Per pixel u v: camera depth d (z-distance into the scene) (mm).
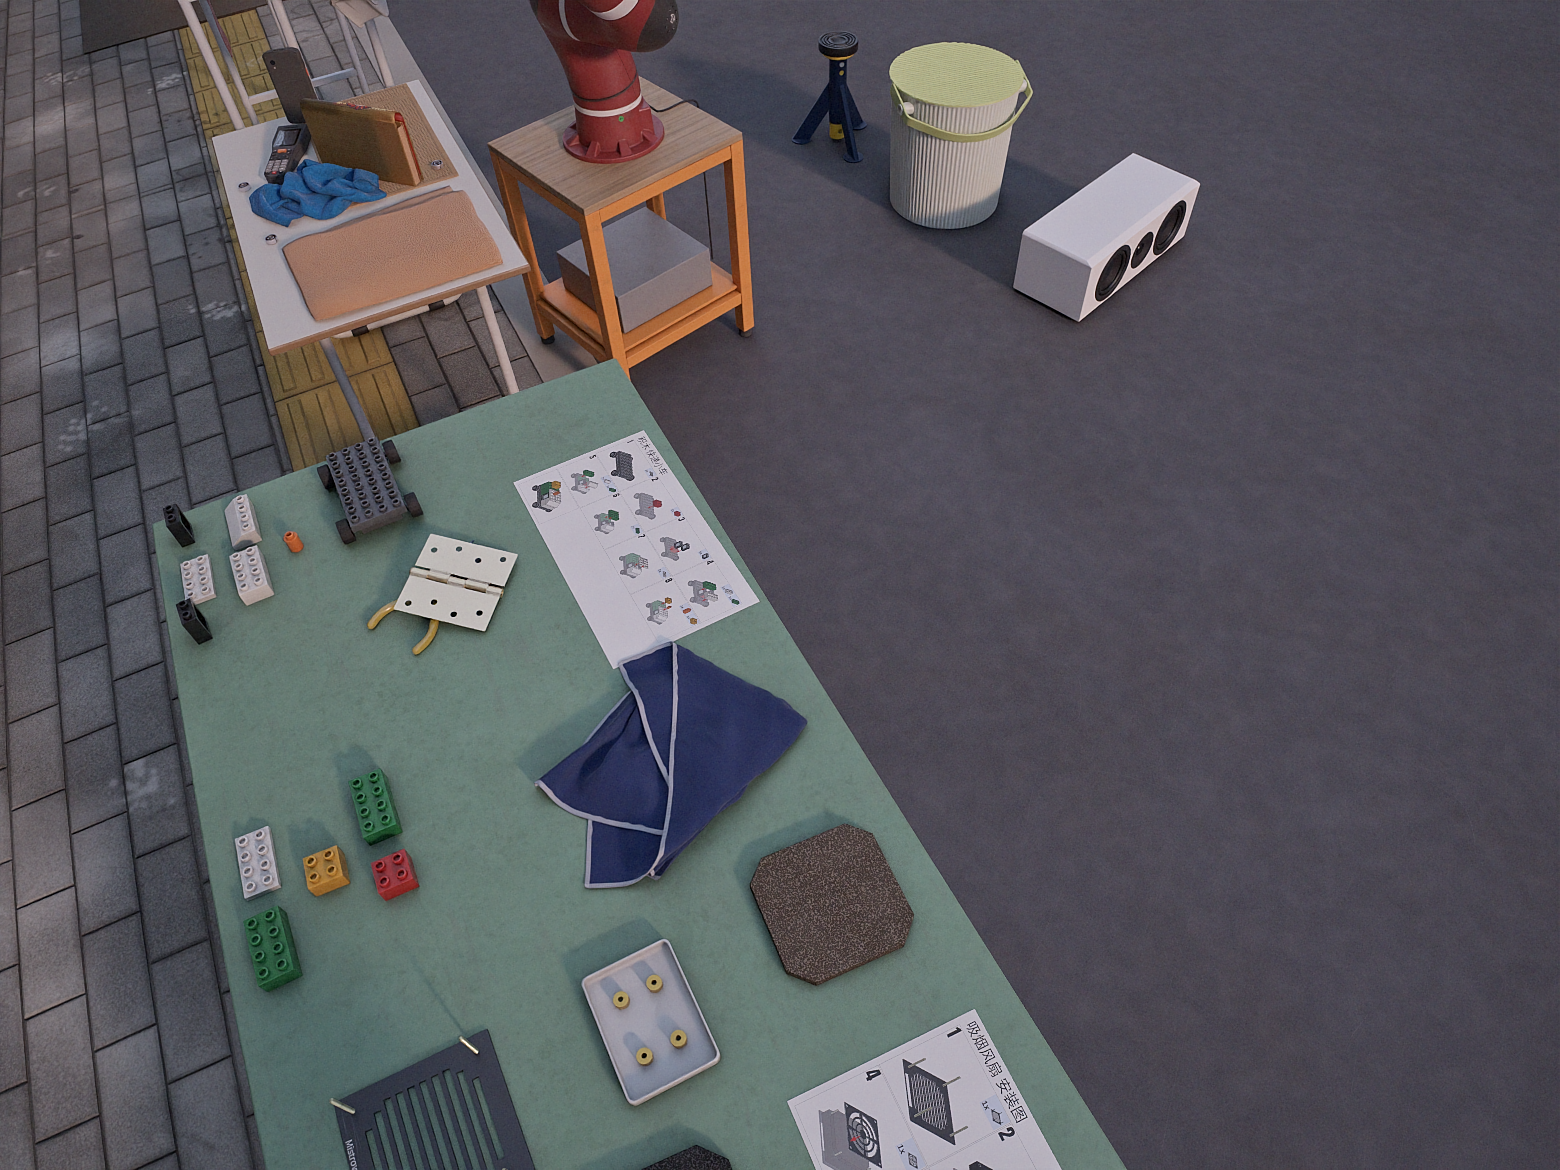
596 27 1715
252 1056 817
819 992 842
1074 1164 757
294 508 1186
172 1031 1530
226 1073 1493
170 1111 1464
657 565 1119
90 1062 1502
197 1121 1451
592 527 1155
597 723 1002
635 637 1062
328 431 2330
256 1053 819
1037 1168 756
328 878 891
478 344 2502
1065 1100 785
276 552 1146
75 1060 1503
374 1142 777
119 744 1848
